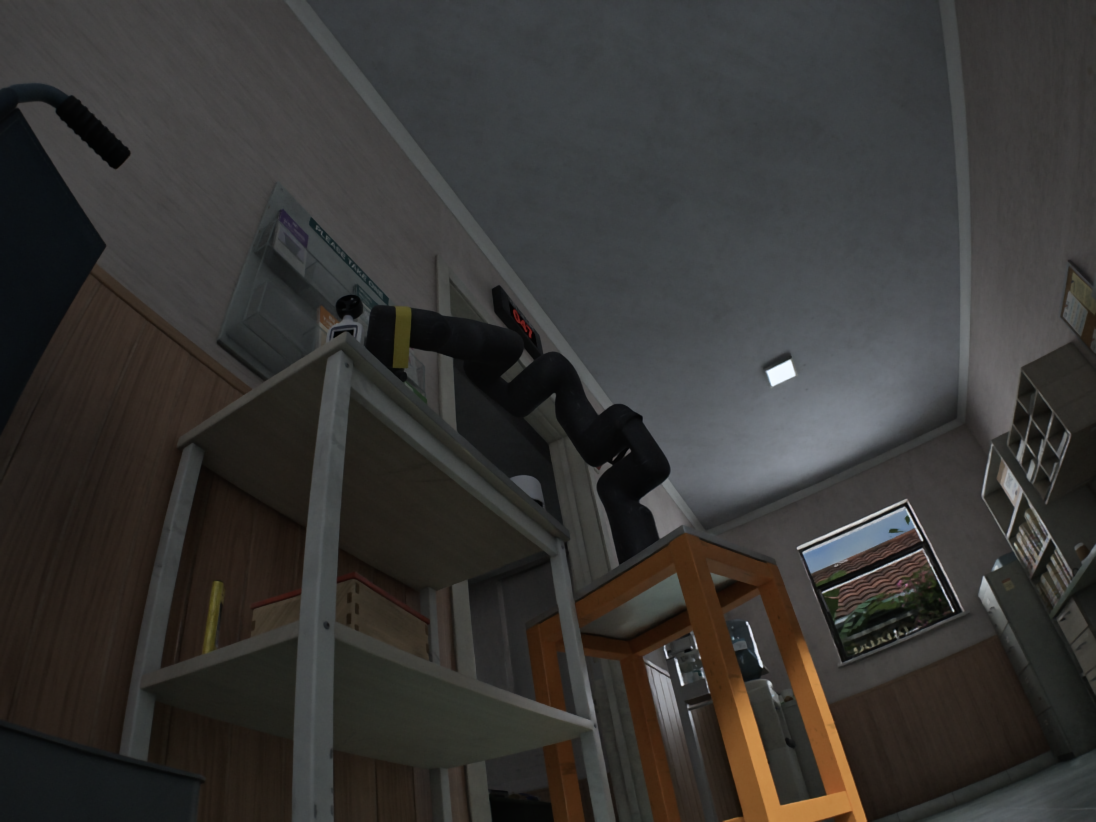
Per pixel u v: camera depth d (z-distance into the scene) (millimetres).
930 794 3481
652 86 2509
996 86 2308
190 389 955
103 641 636
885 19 2356
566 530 1229
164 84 1174
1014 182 2560
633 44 2361
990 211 2929
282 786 772
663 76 2481
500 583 6146
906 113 2720
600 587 1130
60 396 715
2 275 498
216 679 607
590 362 3683
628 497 1356
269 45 1730
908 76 2572
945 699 3782
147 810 380
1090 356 2518
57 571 619
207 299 1090
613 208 2942
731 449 4567
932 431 4885
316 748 467
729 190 2951
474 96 2434
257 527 973
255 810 710
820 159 2875
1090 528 2836
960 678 3806
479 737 895
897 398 4457
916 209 3170
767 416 4343
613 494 1355
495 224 2910
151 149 1073
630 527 1281
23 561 583
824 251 3315
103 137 633
